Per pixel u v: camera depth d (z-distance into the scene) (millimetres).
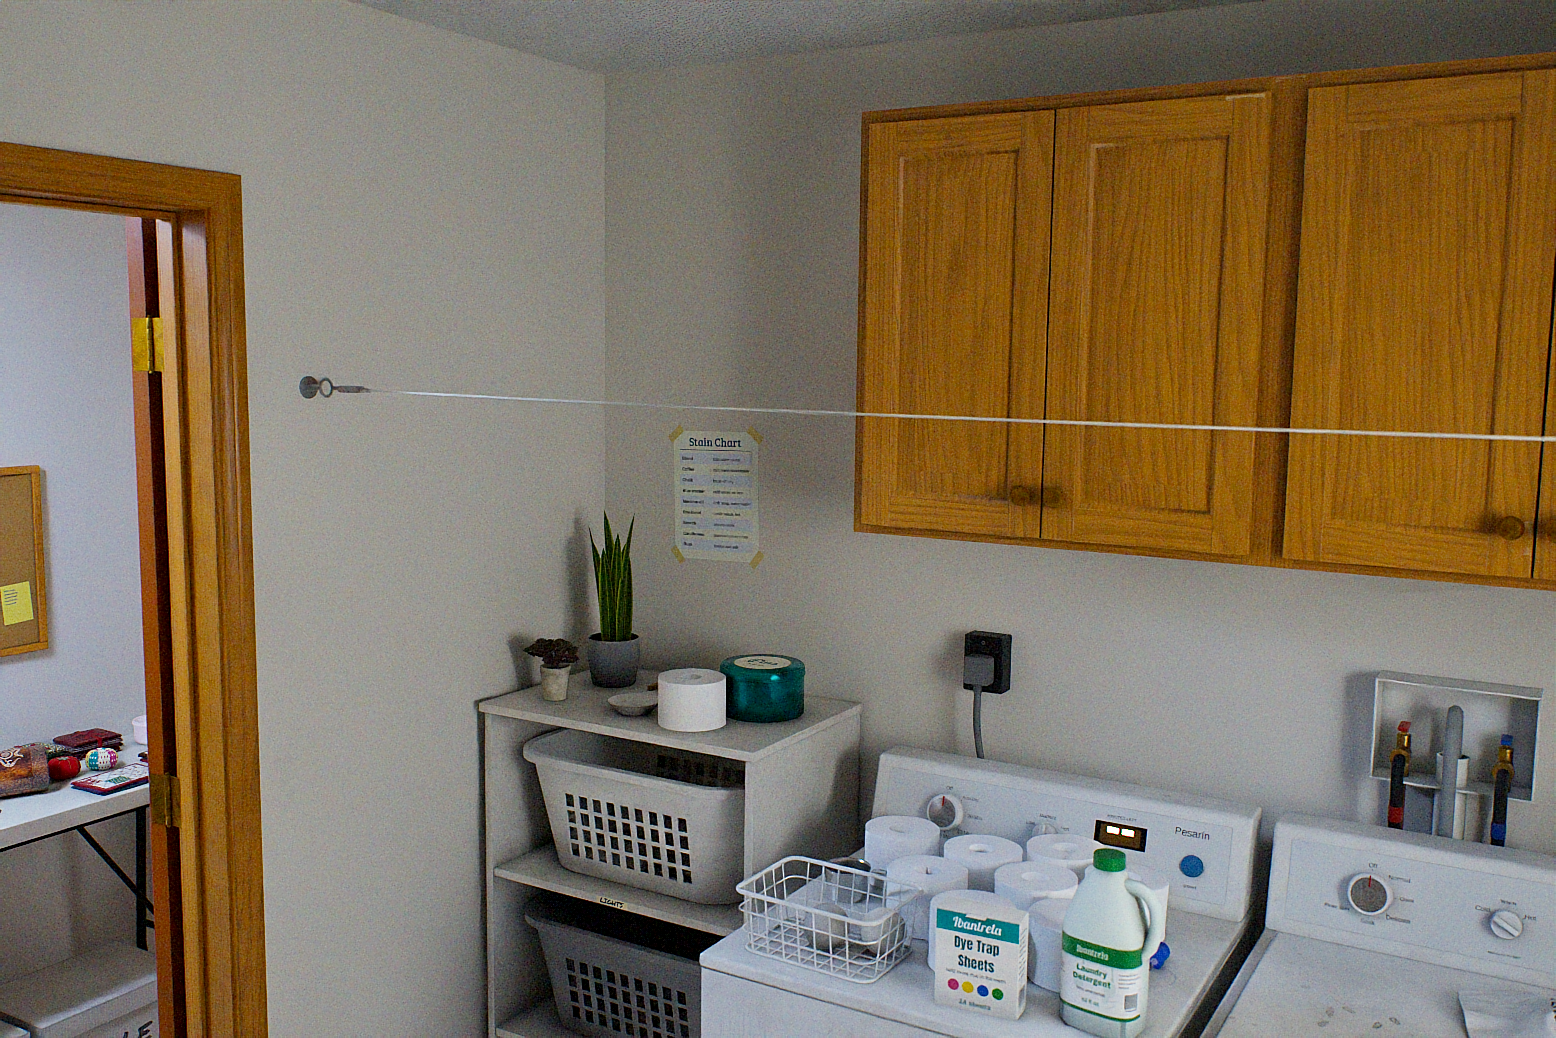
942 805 2528
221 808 2332
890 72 2709
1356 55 2285
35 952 3675
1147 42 2454
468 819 2847
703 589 3050
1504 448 1953
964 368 2357
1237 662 2476
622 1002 2774
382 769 2631
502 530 2873
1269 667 2448
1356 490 2059
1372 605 2352
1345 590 2372
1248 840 2286
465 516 2776
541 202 2906
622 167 3054
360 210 2488
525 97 2841
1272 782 2464
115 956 3653
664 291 3028
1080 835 2420
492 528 2847
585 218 3033
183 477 2292
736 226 2920
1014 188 2289
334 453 2477
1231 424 2140
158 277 2286
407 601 2656
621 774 2671
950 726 2776
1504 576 1986
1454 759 2212
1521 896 2082
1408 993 1989
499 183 2793
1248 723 2476
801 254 2847
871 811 2886
